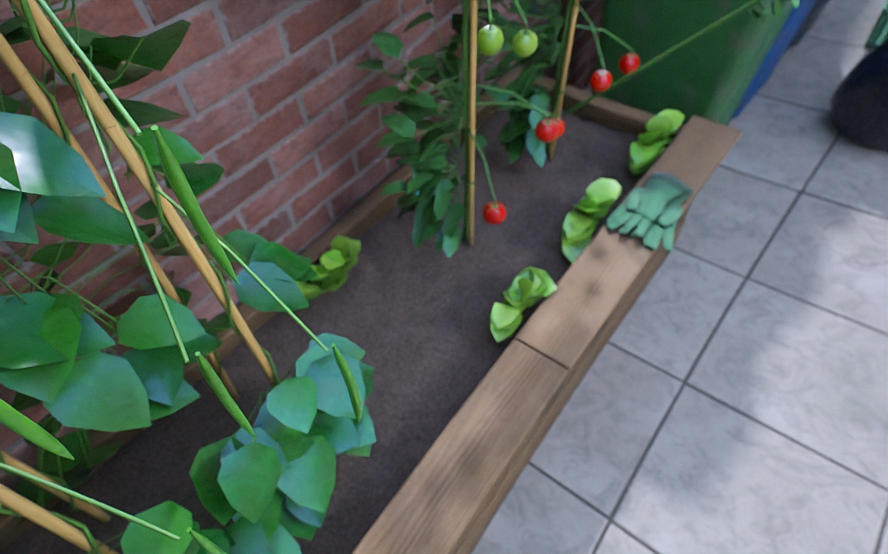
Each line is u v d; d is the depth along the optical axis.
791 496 1.520
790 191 2.149
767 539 1.463
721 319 1.836
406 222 1.579
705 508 1.503
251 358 1.334
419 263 1.492
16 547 1.127
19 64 0.634
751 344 1.778
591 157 1.711
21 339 0.646
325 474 0.940
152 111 0.810
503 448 1.101
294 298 0.921
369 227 1.570
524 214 1.585
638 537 1.466
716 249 2.003
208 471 0.839
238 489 0.810
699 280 1.926
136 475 1.187
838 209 2.088
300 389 0.863
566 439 1.613
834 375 1.714
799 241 2.010
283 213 1.360
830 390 1.687
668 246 1.376
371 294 1.442
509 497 1.524
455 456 1.095
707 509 1.502
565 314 1.280
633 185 1.631
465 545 1.325
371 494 1.141
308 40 1.194
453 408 1.249
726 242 2.019
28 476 0.520
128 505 1.155
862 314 1.831
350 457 1.191
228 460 0.816
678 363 1.745
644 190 1.481
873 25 2.709
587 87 2.587
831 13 2.788
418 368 1.301
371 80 1.400
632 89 1.848
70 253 0.854
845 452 1.585
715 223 2.074
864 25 2.714
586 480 1.547
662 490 1.529
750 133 2.346
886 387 1.690
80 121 0.924
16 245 0.936
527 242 1.518
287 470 0.930
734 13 1.196
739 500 1.514
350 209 1.567
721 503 1.510
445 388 1.268
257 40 1.100
